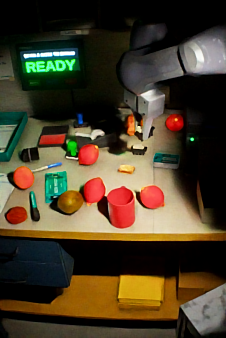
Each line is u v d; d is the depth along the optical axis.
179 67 0.744
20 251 1.354
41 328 1.930
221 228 1.215
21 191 1.399
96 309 1.763
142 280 1.841
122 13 1.396
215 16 1.347
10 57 1.619
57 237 1.261
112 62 1.610
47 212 1.312
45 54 1.530
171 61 0.751
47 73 1.585
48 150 1.580
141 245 2.052
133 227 1.242
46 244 1.316
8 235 1.277
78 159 1.511
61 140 1.604
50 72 1.580
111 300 1.799
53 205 1.336
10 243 1.331
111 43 1.558
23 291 1.834
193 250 2.003
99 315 1.737
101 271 1.935
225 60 0.686
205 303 0.988
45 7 1.302
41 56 1.537
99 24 1.268
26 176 1.365
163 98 1.048
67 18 1.263
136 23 0.913
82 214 1.297
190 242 2.046
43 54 1.531
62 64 1.554
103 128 1.678
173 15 1.357
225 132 1.257
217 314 0.957
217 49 0.685
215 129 1.448
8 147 1.603
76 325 1.942
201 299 0.999
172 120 1.580
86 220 1.276
